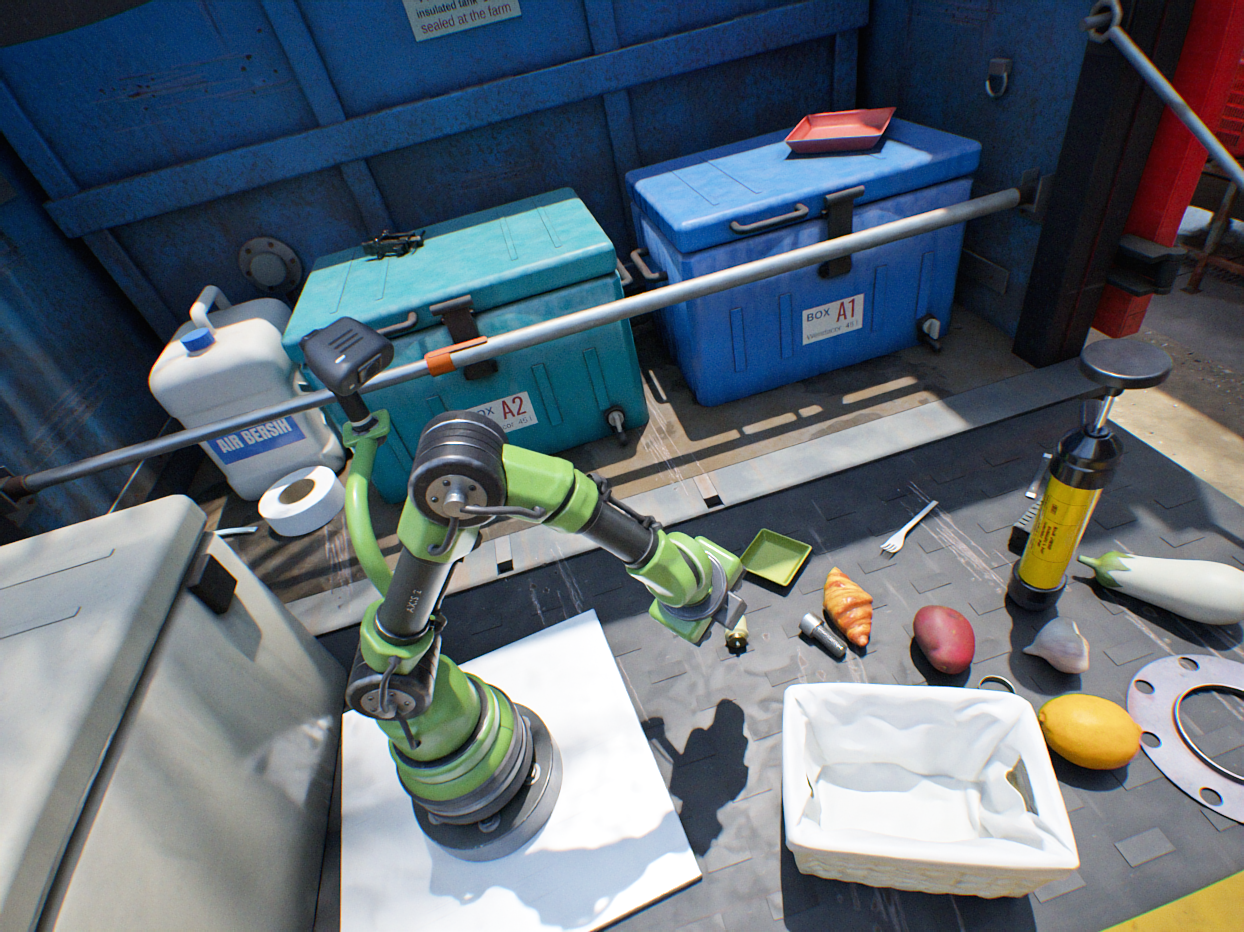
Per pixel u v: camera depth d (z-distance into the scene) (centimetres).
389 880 69.5
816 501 102.6
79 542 65.5
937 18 119.5
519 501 42.4
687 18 130.3
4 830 41.2
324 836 75.1
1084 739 62.2
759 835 66.9
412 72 124.7
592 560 102.2
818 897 61.7
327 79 120.8
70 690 49.8
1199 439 191.8
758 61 138.6
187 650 62.3
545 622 94.4
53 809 44.2
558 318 101.1
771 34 133.8
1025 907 58.0
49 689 50.2
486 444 41.4
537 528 110.4
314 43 117.8
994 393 114.4
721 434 120.6
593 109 136.7
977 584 85.0
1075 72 95.3
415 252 118.1
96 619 55.6
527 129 136.0
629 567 50.2
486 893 66.6
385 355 73.3
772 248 108.6
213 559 68.8
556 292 105.7
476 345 99.5
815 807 59.8
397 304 100.0
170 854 52.8
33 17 60.5
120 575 59.9
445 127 129.9
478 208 143.7
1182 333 232.1
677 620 58.7
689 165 127.2
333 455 132.7
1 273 109.4
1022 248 116.4
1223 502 87.3
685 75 136.9
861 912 60.1
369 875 70.3
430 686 55.6
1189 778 62.8
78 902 43.8
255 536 124.2
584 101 135.3
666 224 108.4
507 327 106.5
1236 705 67.4
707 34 130.9
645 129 141.8
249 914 59.5
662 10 128.4
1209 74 86.9
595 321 101.1
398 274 110.4
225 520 130.4
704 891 64.0
